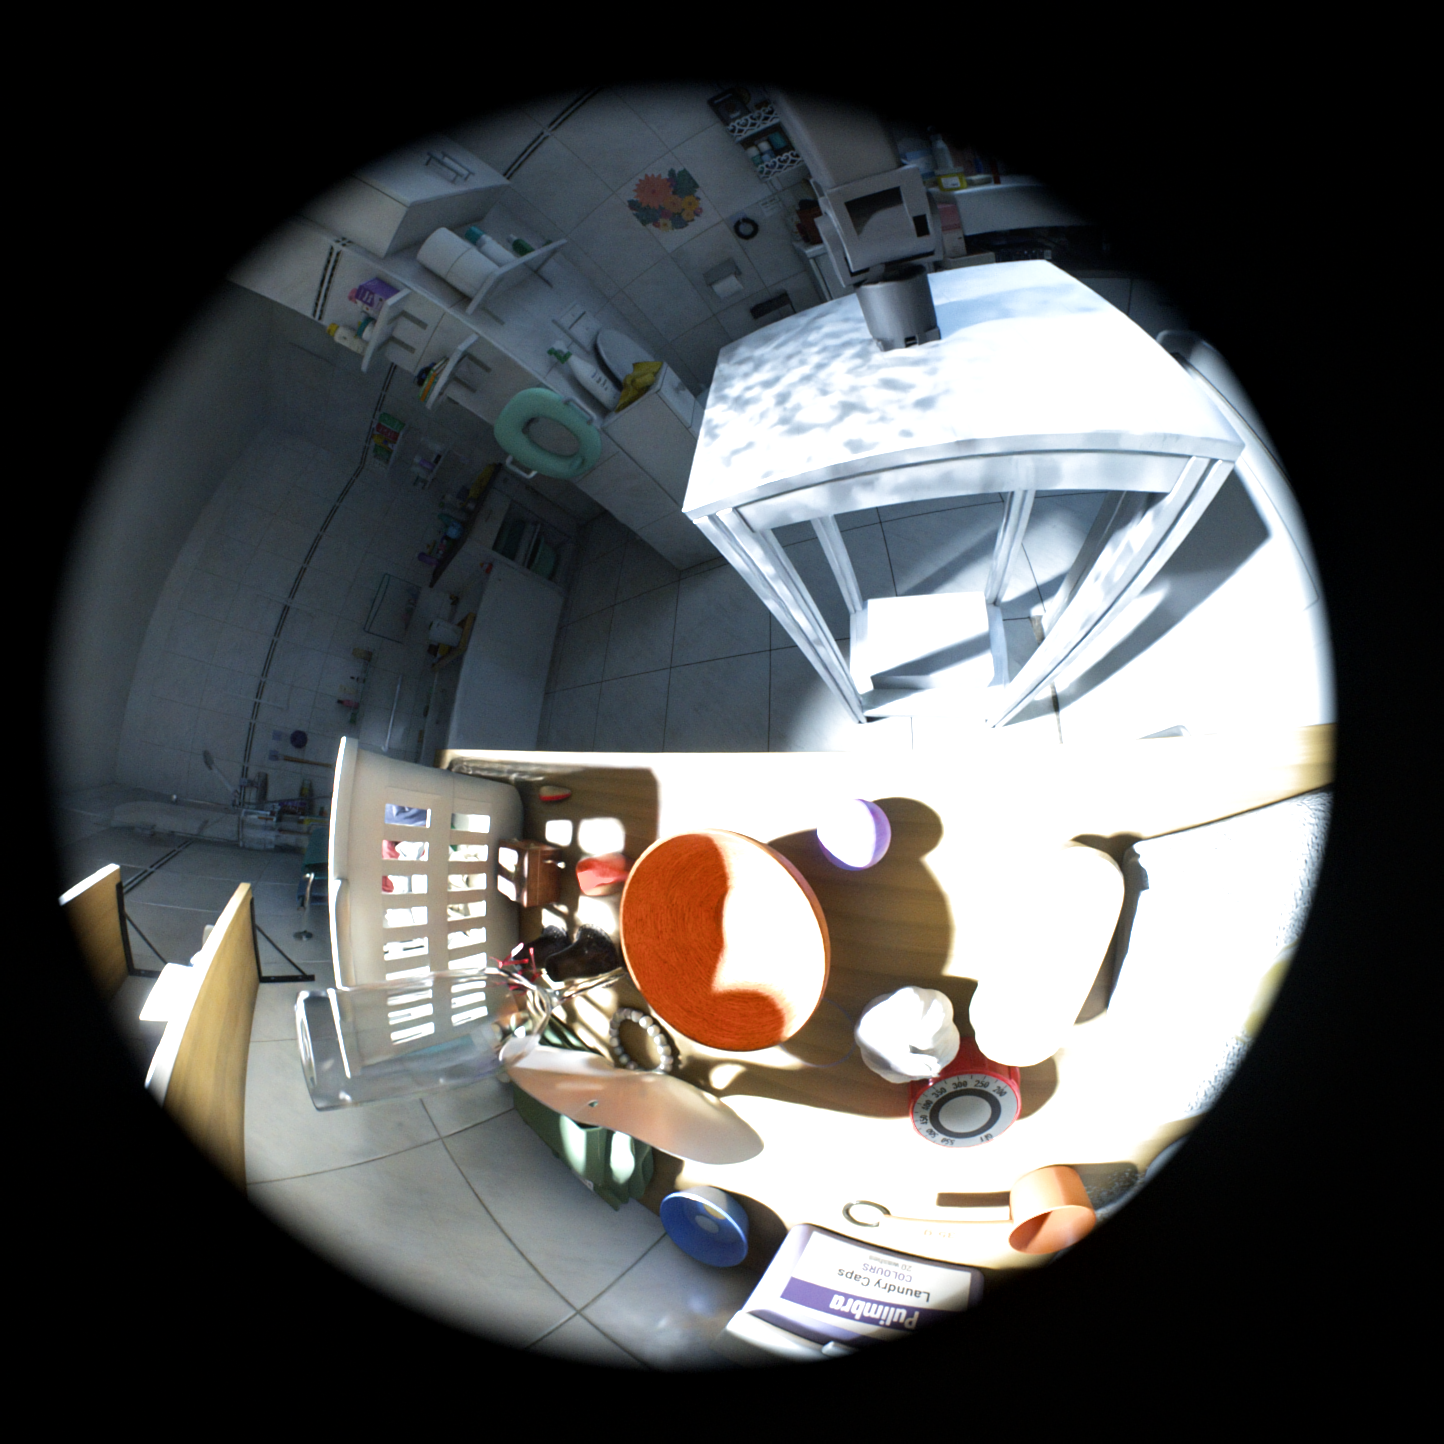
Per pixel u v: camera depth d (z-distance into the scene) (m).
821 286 0.540
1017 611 0.705
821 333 0.206
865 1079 0.120
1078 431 0.082
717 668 1.303
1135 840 0.077
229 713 0.938
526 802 0.360
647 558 1.728
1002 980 0.081
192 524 0.588
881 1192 0.080
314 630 1.355
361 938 0.182
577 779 0.310
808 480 0.199
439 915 0.248
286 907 0.482
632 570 1.782
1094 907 0.066
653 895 0.192
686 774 0.238
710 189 0.346
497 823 0.318
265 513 0.971
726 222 0.470
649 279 0.715
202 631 0.772
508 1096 0.276
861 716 0.855
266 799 1.095
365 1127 0.139
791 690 1.105
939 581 0.861
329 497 1.295
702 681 1.333
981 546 0.783
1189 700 0.177
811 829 0.180
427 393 0.528
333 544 1.384
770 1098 0.144
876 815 0.138
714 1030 0.140
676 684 1.410
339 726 1.501
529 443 0.809
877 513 1.015
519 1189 0.145
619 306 0.830
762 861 0.170
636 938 0.180
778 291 0.729
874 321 0.143
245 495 0.830
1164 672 0.225
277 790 1.157
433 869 0.252
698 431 0.832
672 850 0.184
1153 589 0.220
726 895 0.192
